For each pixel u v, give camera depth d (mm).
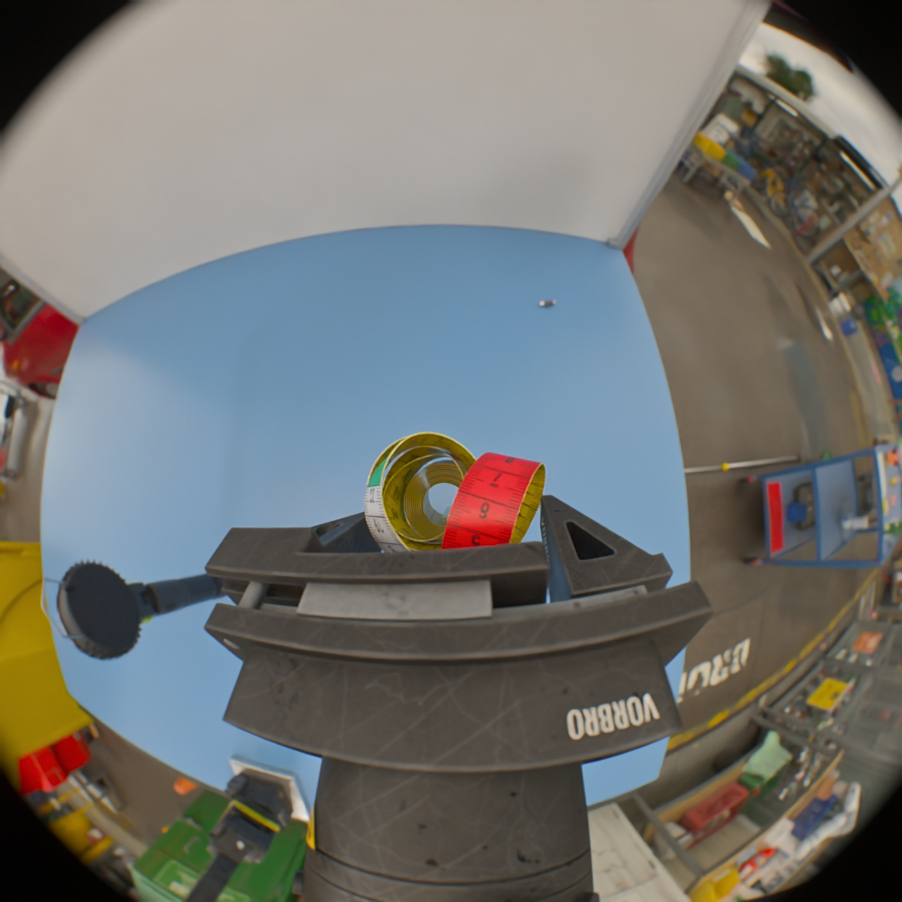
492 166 400
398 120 300
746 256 1840
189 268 500
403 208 489
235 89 164
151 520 387
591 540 92
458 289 503
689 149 1870
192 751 285
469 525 87
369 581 59
